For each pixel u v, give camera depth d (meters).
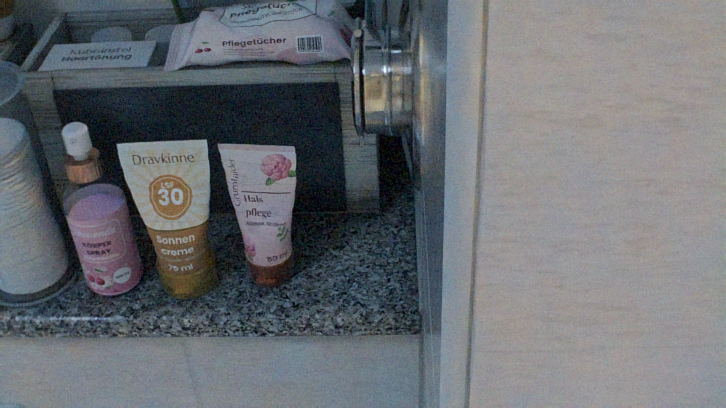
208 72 0.627
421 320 0.614
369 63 0.542
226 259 0.664
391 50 0.544
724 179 0.282
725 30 0.249
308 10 0.616
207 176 0.589
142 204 0.596
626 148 0.275
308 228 0.690
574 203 0.288
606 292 0.313
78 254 0.617
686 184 0.283
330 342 0.654
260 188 0.602
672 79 0.259
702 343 0.328
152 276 0.651
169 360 0.670
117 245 0.608
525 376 0.341
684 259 0.303
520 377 0.341
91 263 0.612
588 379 0.341
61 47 0.669
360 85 0.547
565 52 0.255
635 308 0.317
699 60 0.255
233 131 0.654
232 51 0.615
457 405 0.352
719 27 0.249
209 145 0.662
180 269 0.613
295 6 0.618
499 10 0.247
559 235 0.297
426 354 0.557
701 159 0.277
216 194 0.691
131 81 0.632
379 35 0.552
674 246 0.299
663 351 0.331
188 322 0.616
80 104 0.642
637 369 0.338
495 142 0.274
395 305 0.617
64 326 0.621
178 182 0.589
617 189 0.285
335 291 0.631
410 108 0.516
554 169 0.280
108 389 0.693
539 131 0.272
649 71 0.258
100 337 0.628
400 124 0.559
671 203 0.288
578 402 0.350
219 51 0.616
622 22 0.248
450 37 0.259
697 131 0.270
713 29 0.249
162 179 0.587
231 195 0.610
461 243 0.300
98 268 0.614
